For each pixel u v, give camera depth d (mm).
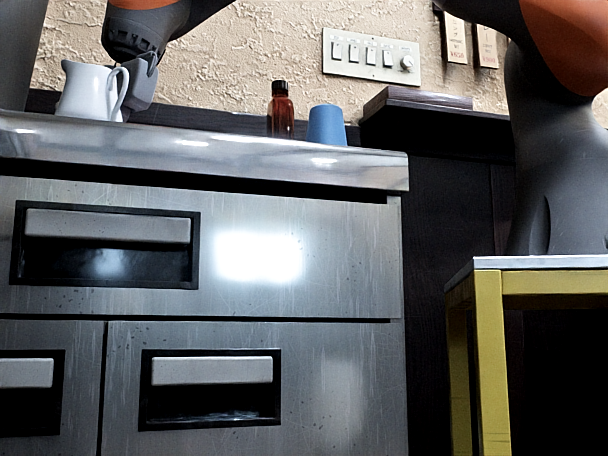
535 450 1516
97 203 712
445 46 1650
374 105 1459
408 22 1626
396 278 817
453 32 1623
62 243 724
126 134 714
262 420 727
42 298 676
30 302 671
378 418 775
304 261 780
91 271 729
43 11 899
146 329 705
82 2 1358
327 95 1512
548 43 934
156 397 728
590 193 890
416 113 1433
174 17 1017
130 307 703
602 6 899
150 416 722
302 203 793
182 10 1028
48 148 684
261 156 762
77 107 761
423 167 1555
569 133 937
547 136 955
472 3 981
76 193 706
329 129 918
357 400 770
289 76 1488
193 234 739
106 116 773
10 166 702
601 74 932
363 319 882
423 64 1618
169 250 762
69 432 661
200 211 748
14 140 674
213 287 737
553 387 1564
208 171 737
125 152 710
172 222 730
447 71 1638
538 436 1526
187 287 726
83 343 681
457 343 1125
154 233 721
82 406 670
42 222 685
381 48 1576
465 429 1096
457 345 1124
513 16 950
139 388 691
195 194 750
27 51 851
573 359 1598
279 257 770
